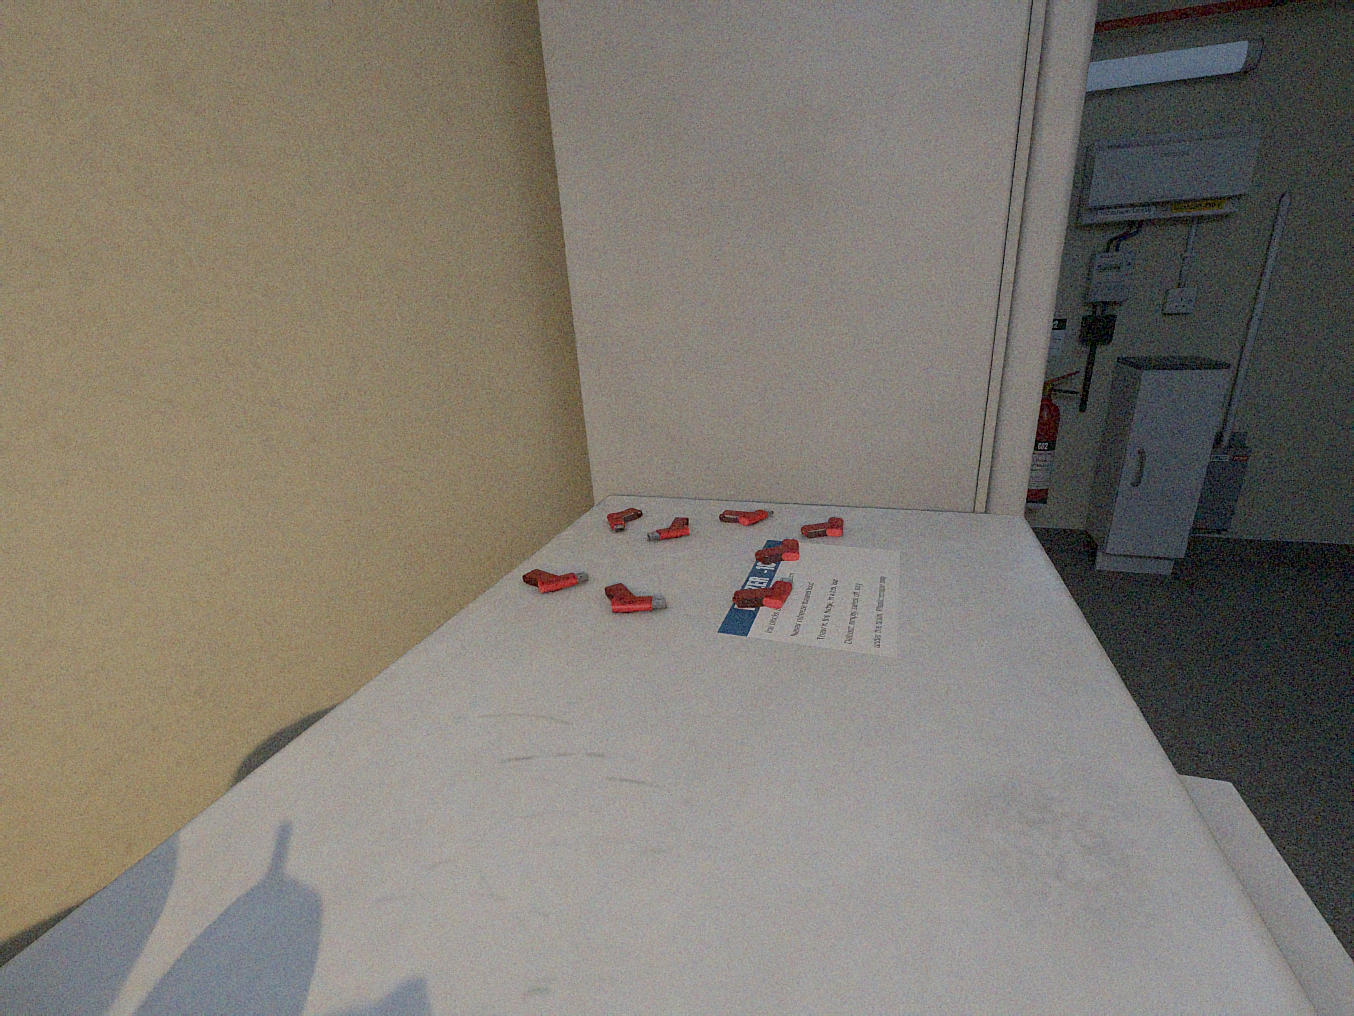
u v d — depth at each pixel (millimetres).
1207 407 2010
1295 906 281
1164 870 285
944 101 664
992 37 631
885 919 272
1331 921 1050
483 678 471
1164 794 327
